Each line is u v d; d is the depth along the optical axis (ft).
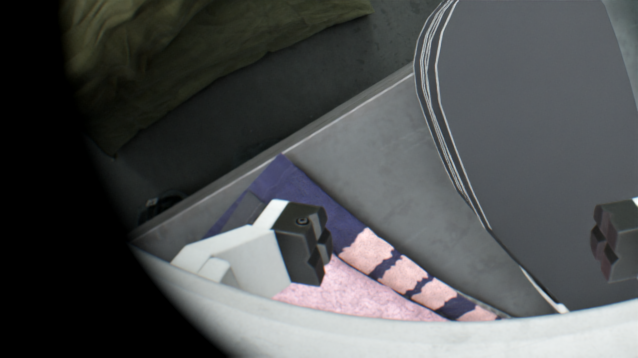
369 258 0.539
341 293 0.467
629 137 0.541
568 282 0.481
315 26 2.399
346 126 0.593
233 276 0.169
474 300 0.606
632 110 0.547
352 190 0.579
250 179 0.520
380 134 0.610
